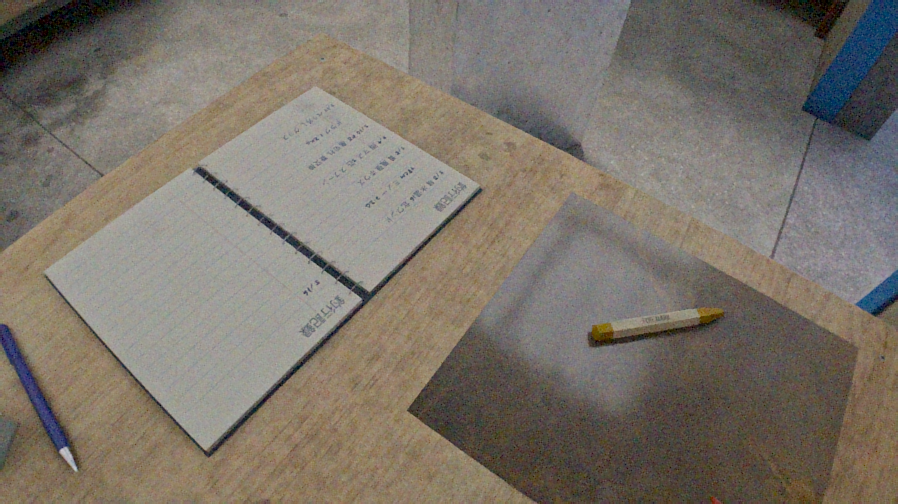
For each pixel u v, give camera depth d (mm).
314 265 416
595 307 420
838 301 440
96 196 450
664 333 410
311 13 1935
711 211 1493
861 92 1671
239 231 430
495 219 466
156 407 348
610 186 500
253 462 333
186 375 356
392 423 356
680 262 452
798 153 1678
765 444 362
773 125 1752
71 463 315
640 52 1938
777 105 1822
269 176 467
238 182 460
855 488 345
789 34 2135
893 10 1441
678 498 337
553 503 332
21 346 363
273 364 366
